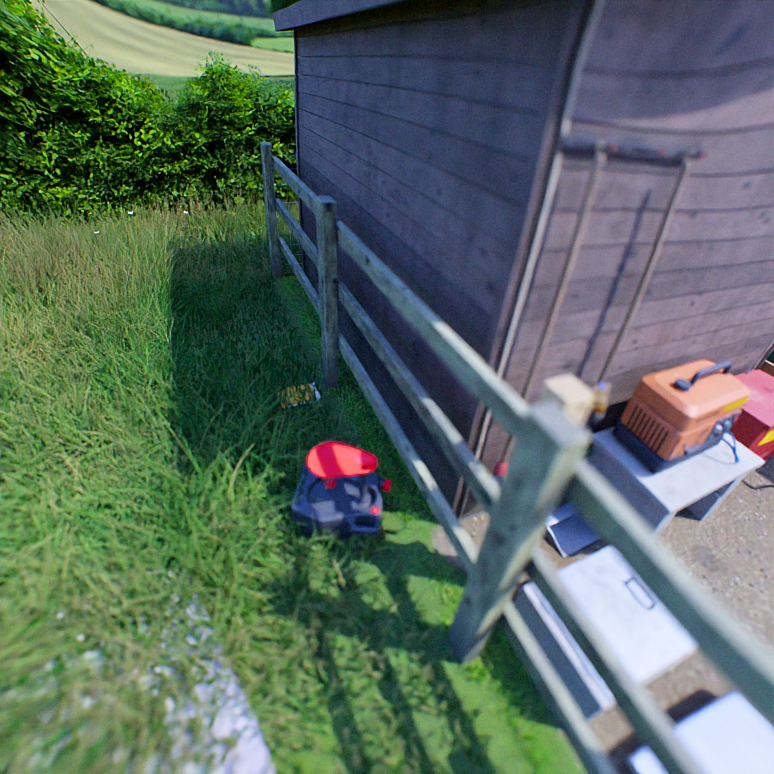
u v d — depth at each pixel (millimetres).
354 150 2293
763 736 1442
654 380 1743
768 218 1668
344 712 1415
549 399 1226
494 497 1283
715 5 1048
